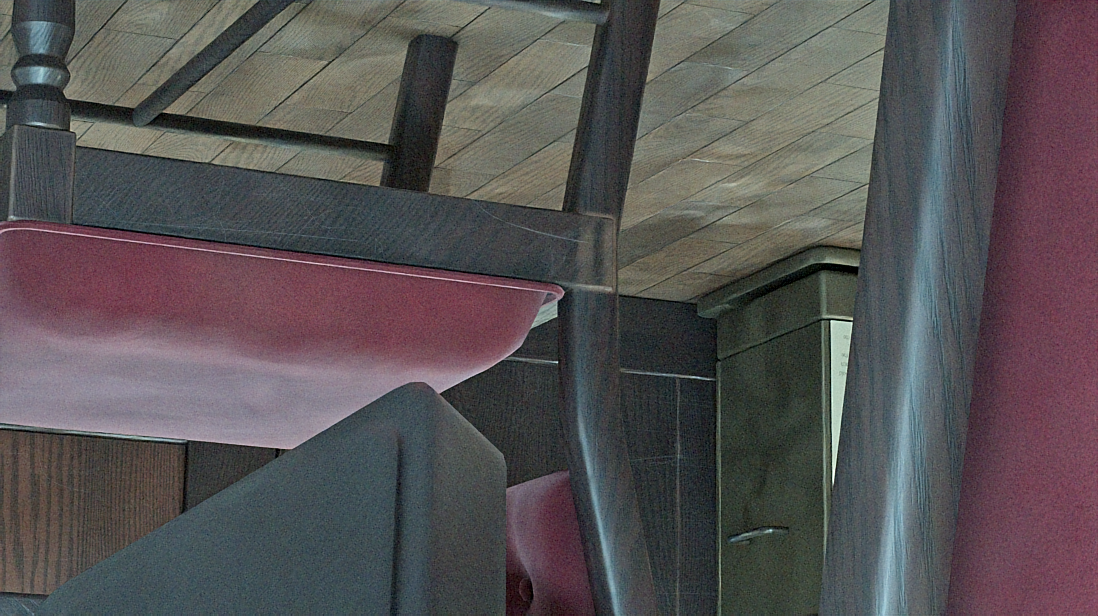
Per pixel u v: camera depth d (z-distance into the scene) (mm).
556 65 2738
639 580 2132
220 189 2048
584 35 2649
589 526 2137
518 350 3589
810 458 3397
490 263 2131
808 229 3334
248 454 3426
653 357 3667
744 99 2839
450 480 97
